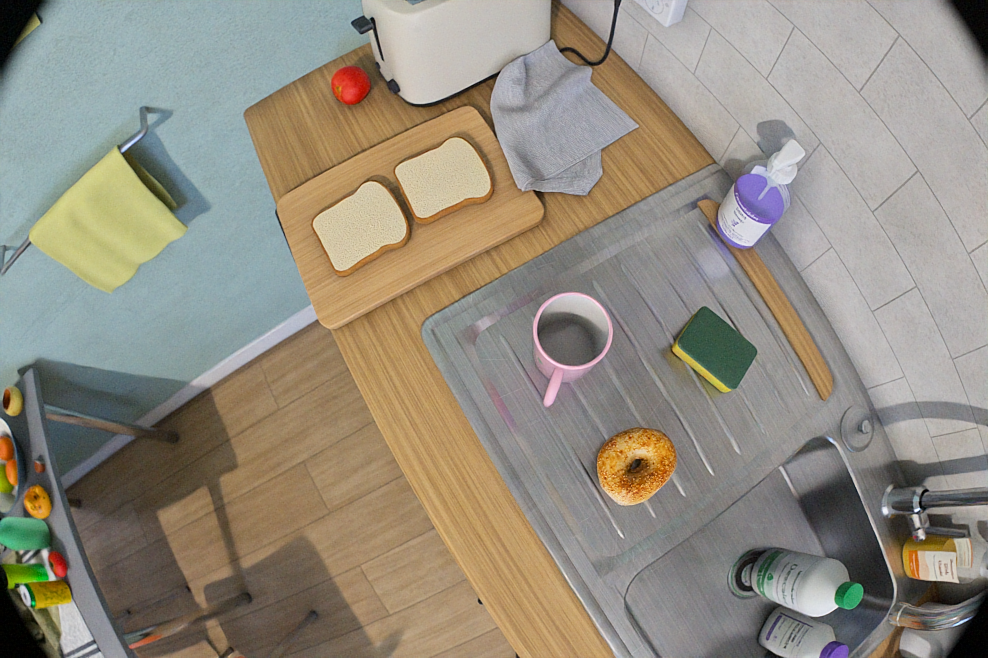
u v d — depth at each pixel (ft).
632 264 2.140
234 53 2.067
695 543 2.312
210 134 2.440
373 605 4.407
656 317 2.068
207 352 4.496
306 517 4.659
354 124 2.371
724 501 1.839
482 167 2.163
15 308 2.225
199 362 4.555
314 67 2.490
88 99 1.642
